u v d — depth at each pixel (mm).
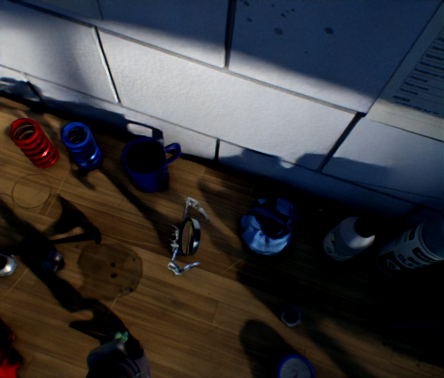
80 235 740
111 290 725
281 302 740
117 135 884
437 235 589
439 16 384
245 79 563
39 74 749
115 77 671
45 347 683
